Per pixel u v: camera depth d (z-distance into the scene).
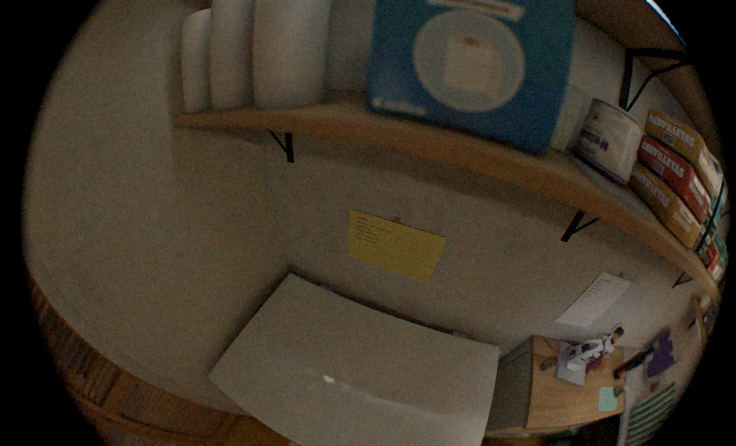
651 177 0.159
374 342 0.727
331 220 0.739
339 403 0.533
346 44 0.403
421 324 0.906
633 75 0.154
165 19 0.169
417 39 0.165
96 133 0.150
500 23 0.124
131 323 0.289
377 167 0.564
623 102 0.209
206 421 0.587
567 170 0.178
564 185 0.155
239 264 0.728
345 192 0.650
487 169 0.181
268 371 0.581
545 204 0.436
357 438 0.439
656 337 0.351
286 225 0.859
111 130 0.189
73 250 0.126
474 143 0.182
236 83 0.261
